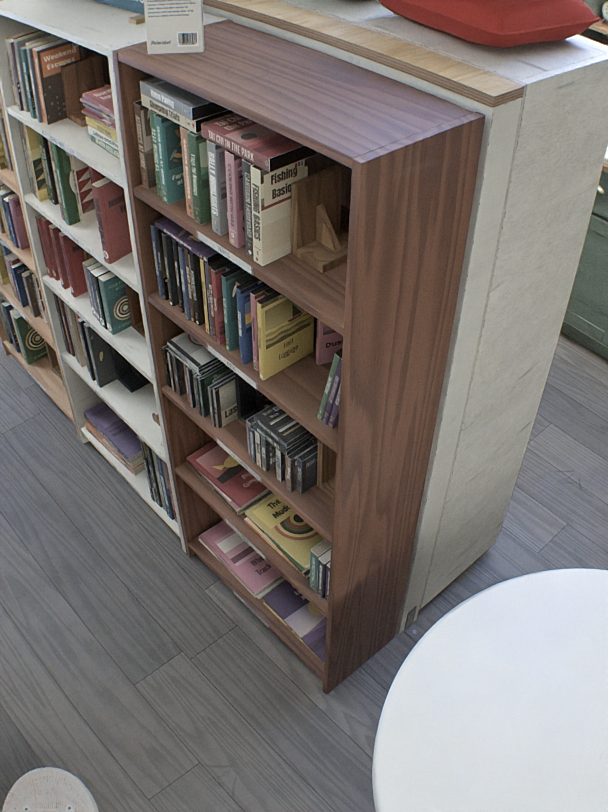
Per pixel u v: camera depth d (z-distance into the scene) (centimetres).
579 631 152.2
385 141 108.4
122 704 211.6
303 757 202.3
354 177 105.7
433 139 111.4
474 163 122.3
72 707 209.8
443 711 140.0
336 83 124.4
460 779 130.0
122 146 152.3
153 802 190.8
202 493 212.8
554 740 135.0
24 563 245.1
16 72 181.7
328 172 133.2
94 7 161.6
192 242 156.4
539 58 130.7
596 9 270.6
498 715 139.2
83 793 176.1
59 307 239.6
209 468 215.0
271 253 137.0
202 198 143.3
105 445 270.1
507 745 134.7
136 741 203.6
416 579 212.8
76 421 277.2
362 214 109.5
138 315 211.9
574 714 138.8
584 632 152.0
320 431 147.6
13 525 255.9
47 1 168.8
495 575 246.7
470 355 159.0
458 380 161.4
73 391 266.7
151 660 222.5
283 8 147.7
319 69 129.2
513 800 126.7
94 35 145.3
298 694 216.3
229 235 141.4
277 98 119.2
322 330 154.9
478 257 139.4
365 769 199.9
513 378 183.1
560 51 134.9
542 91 124.7
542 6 126.7
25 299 269.6
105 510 262.2
